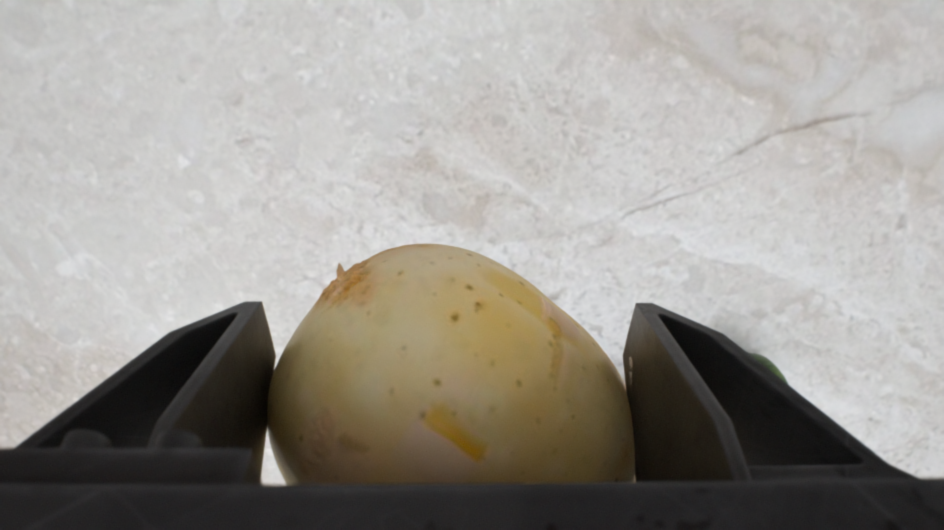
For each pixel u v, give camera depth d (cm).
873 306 28.8
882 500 5.2
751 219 27.7
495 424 10.5
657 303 28.9
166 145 27.1
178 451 5.7
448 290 11.2
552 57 25.8
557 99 26.3
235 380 10.4
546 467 10.8
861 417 30.5
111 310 29.4
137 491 5.0
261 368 11.7
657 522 5.0
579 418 11.1
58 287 29.1
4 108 26.7
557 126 26.6
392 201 27.7
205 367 9.4
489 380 10.6
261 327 11.7
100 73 26.2
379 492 5.1
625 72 25.9
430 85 26.2
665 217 27.7
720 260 28.3
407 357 10.6
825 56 25.6
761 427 10.6
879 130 26.5
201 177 27.5
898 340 29.3
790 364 29.7
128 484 5.1
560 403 11.0
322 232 28.1
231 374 10.2
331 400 10.8
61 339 29.9
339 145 27.0
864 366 29.7
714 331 10.9
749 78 25.9
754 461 11.0
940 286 28.5
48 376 30.5
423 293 11.1
